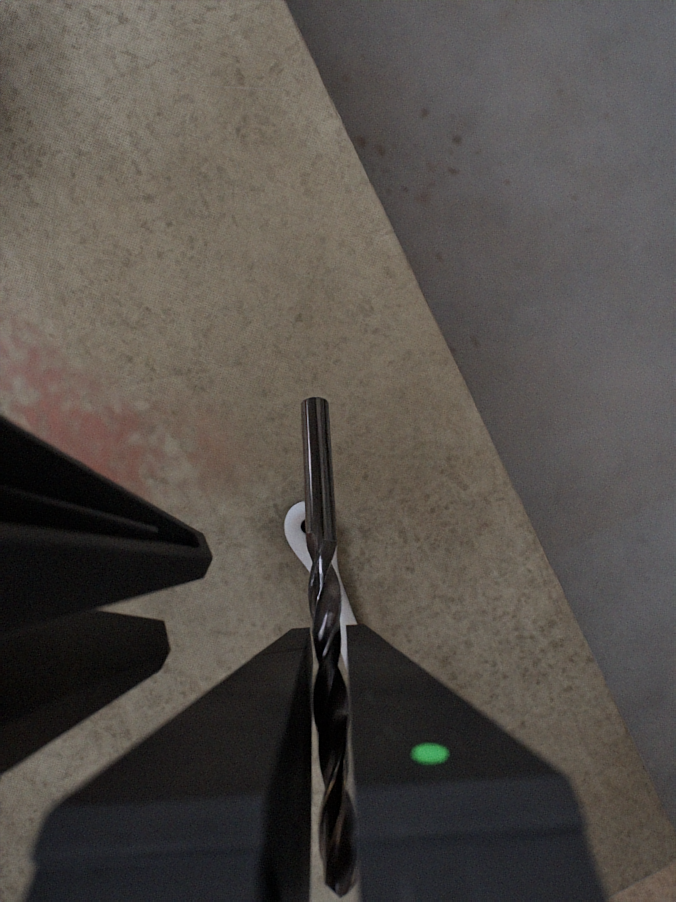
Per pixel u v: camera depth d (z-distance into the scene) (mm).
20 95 253
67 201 257
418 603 282
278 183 263
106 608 272
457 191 1038
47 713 95
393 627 282
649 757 1146
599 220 1059
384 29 1009
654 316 1080
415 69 1018
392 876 58
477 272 1052
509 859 59
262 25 257
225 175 261
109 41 253
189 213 261
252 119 260
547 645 288
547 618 287
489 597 284
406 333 272
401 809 62
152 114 257
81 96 254
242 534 273
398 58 1014
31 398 262
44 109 254
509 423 1077
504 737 75
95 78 254
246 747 77
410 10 1010
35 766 275
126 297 262
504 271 1055
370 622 281
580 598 1112
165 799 64
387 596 280
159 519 120
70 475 109
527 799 62
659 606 1124
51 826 62
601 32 1035
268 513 274
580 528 1101
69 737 275
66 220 258
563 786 63
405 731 79
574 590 1110
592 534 1104
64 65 253
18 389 262
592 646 1121
